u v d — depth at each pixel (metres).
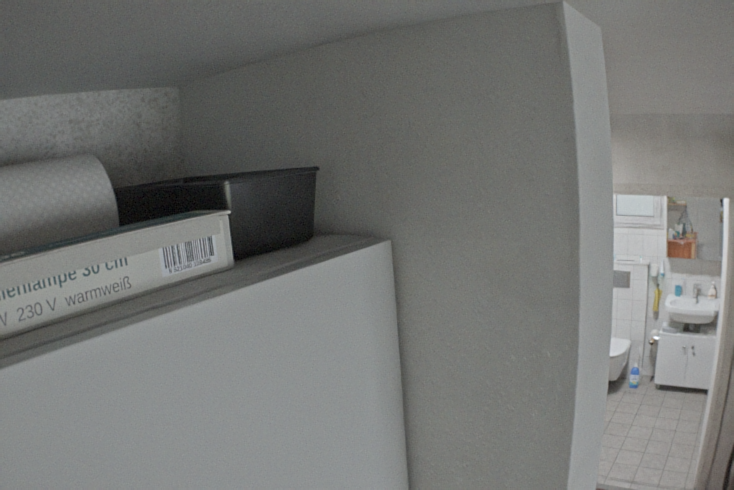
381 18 0.423
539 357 0.451
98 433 0.283
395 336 0.525
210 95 0.636
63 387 0.265
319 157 0.551
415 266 0.509
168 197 0.484
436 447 0.539
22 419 0.243
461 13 0.417
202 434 0.347
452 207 0.473
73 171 0.423
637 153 2.807
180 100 0.676
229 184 0.429
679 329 4.451
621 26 0.455
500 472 0.497
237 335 0.371
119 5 0.280
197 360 0.344
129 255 0.348
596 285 0.459
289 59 0.548
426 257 0.500
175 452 0.329
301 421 0.426
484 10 0.407
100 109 0.584
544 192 0.420
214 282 0.387
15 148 0.500
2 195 0.363
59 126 0.543
